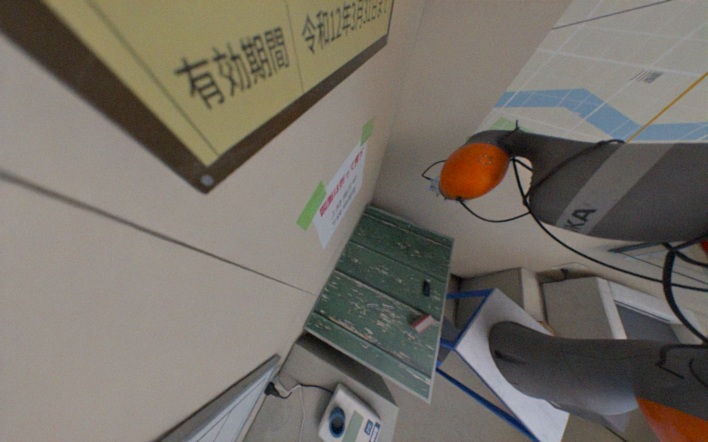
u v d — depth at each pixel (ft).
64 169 0.198
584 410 1.473
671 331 2.310
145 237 0.295
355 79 0.775
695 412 0.799
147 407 0.443
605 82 1.263
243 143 0.366
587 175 0.690
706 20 0.957
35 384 0.245
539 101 1.486
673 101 1.204
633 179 0.605
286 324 1.377
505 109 1.625
